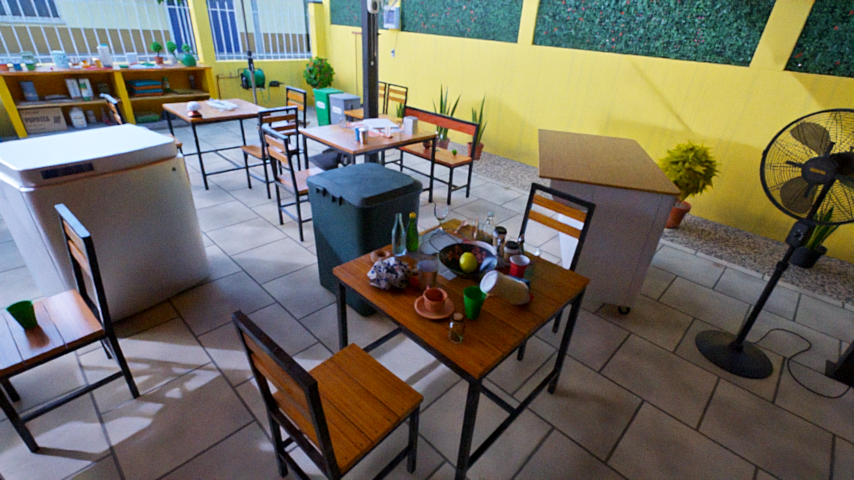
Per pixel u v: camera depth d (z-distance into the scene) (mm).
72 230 1704
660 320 2723
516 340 1410
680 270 3321
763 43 3564
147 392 1976
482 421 1948
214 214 3690
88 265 1614
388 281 1640
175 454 1714
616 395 2138
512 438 1878
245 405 1945
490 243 2019
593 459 1811
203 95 6491
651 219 2383
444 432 1884
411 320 1468
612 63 4458
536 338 2490
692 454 1863
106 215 2125
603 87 4600
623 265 2555
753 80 3688
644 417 2026
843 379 2332
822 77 3380
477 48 5577
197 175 4498
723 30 3742
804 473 1814
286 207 3914
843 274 3429
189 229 2557
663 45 4104
